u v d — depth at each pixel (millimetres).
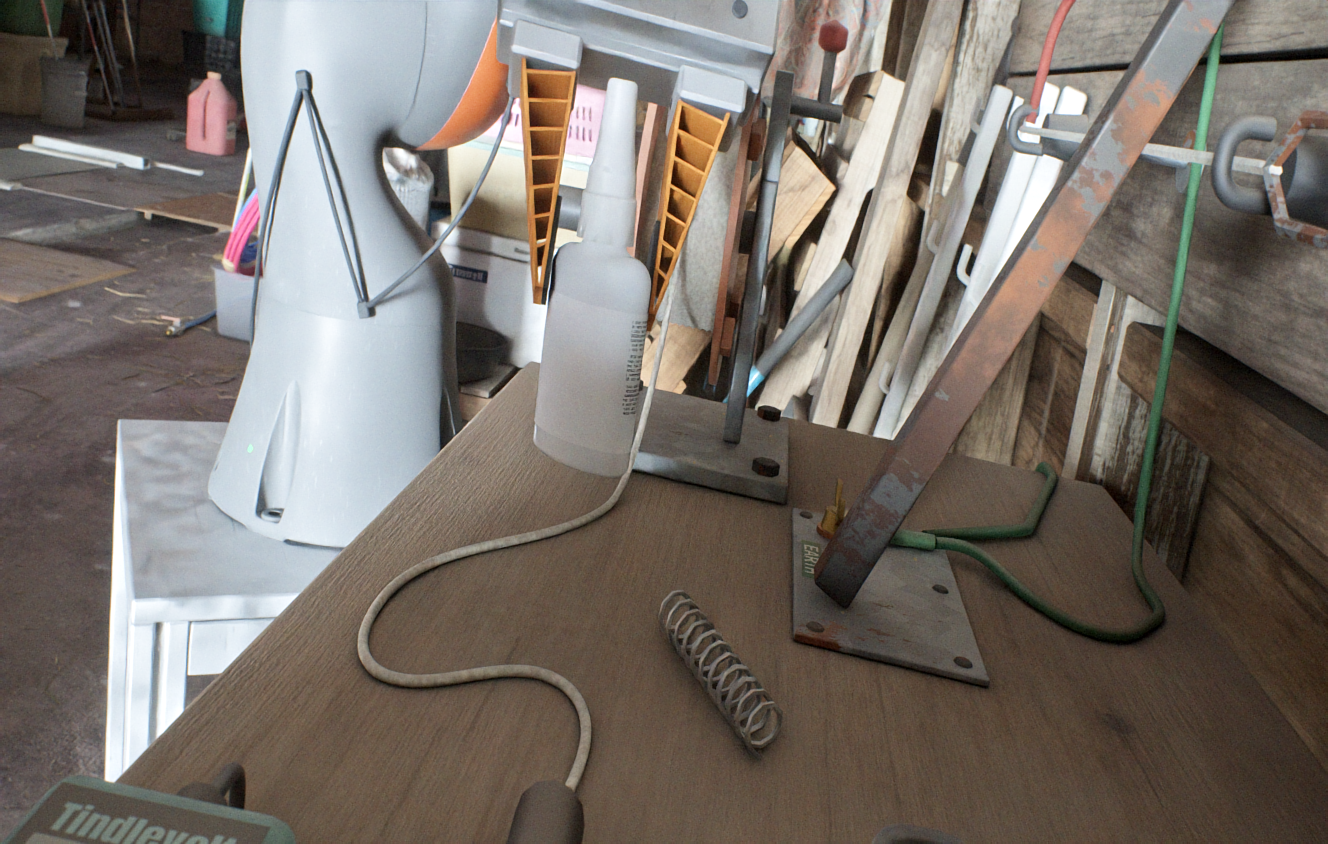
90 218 5363
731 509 674
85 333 3734
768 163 717
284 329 985
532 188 430
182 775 362
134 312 4060
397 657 451
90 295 4158
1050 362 1459
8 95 8009
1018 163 1168
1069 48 1147
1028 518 738
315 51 914
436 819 364
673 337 2383
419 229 1023
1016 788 446
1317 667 713
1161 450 922
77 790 286
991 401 1562
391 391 993
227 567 915
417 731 407
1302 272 578
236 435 1013
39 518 2476
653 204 690
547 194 436
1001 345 525
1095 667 564
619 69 457
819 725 461
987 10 2022
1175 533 933
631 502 655
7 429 2890
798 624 534
